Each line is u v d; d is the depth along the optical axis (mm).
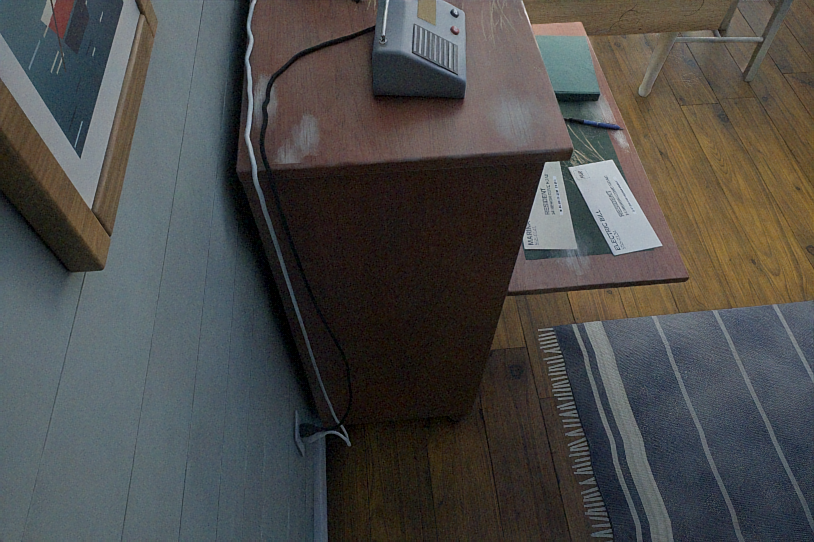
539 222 1204
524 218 925
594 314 1962
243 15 1039
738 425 1752
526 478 1670
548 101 837
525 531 1594
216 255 730
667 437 1730
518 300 1988
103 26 403
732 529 1595
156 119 551
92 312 397
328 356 1269
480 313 1173
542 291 1128
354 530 1590
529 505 1630
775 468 1685
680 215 2196
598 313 1964
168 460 515
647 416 1764
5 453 294
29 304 324
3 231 306
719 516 1612
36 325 329
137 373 463
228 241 798
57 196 319
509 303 1981
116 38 424
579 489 1655
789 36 2795
